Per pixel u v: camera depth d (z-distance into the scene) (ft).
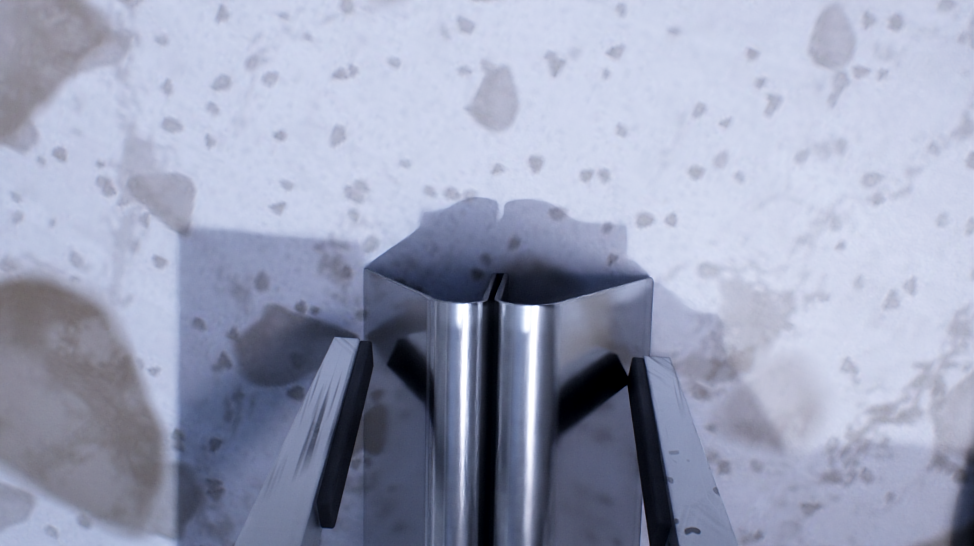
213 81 0.435
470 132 0.430
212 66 0.434
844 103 0.416
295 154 0.438
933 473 0.440
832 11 0.410
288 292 0.449
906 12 0.407
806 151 0.420
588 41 0.420
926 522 0.444
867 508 0.445
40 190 0.450
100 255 0.453
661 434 0.357
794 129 0.419
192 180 0.444
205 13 0.430
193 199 0.445
